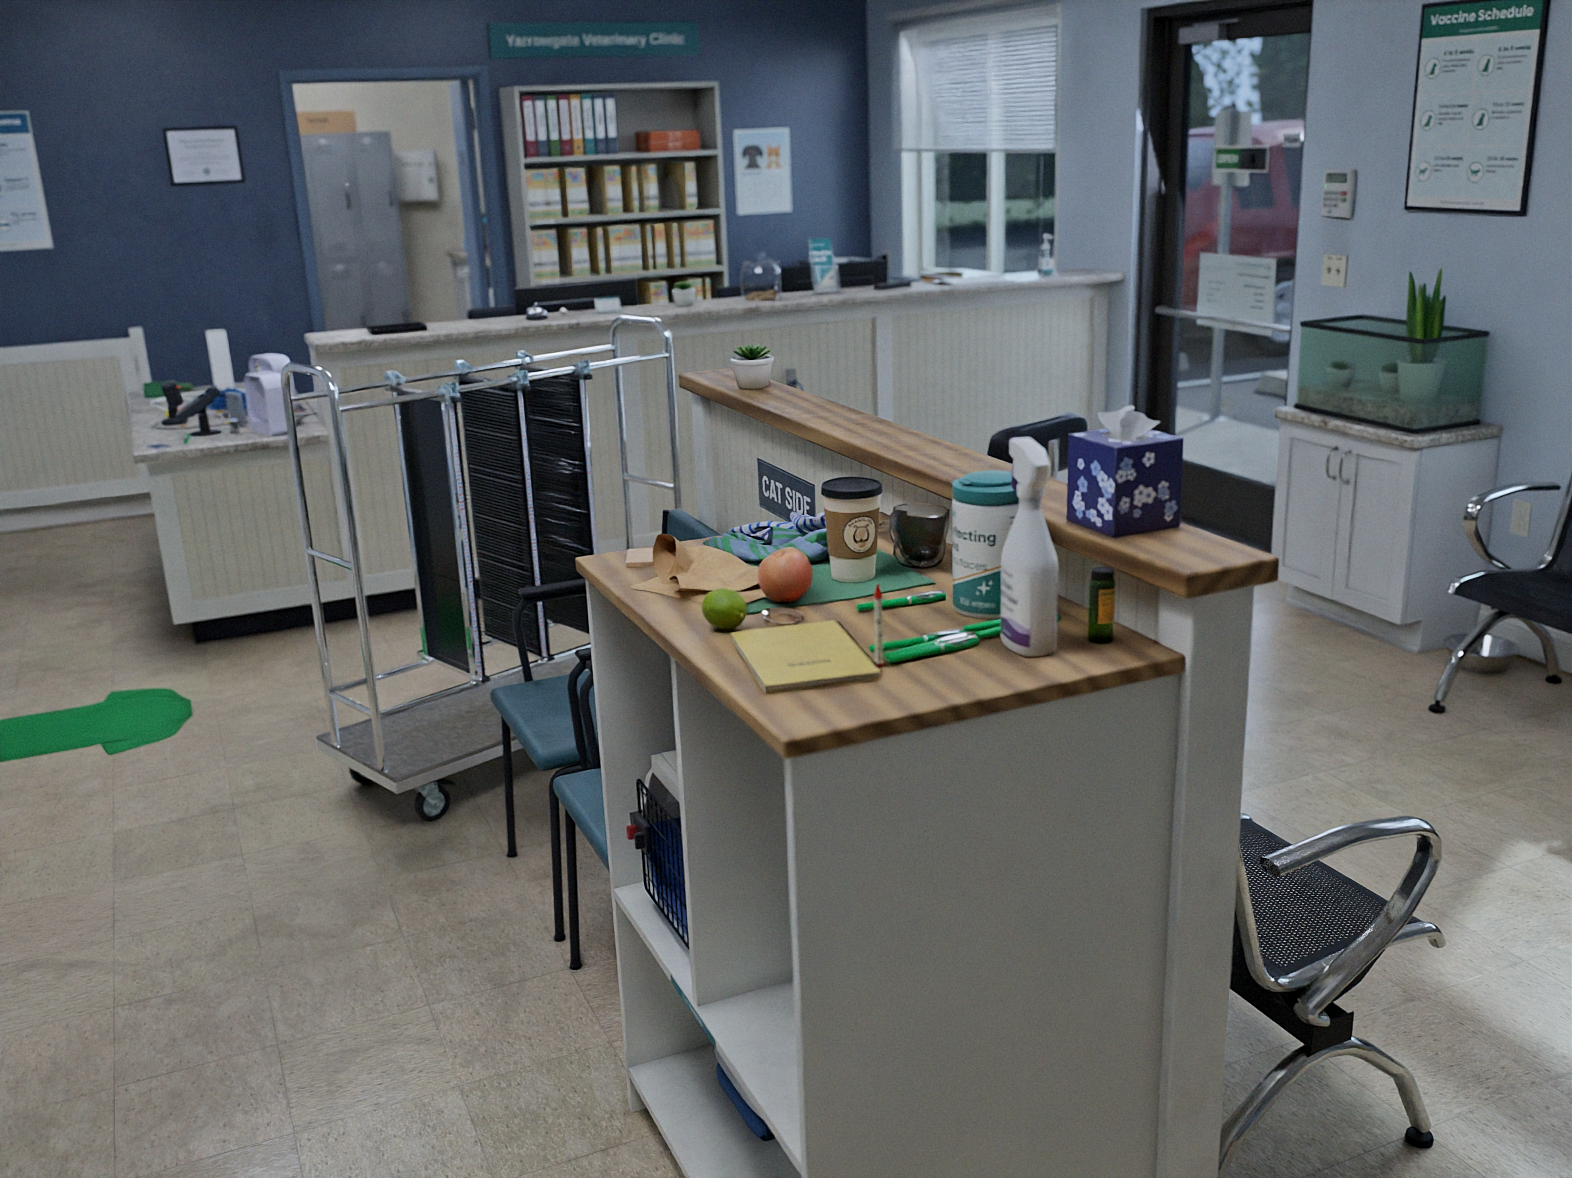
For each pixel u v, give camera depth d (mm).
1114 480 1955
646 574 2309
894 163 8152
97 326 7008
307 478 5334
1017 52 6841
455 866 3668
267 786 4164
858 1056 1848
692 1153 2462
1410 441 4595
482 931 3364
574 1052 2909
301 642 5352
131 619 5685
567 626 4340
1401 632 4908
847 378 6126
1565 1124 2602
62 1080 2880
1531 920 3250
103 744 4492
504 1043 2946
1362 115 5064
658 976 2668
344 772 4237
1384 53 4936
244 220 7150
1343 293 5270
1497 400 4737
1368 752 4121
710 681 1872
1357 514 4891
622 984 2641
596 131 7425
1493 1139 2571
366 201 10453
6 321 6846
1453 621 4881
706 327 5798
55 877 3687
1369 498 4830
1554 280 4479
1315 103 5251
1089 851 1917
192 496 5188
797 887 1741
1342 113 5144
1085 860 1919
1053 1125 2024
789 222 8312
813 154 8264
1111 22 6229
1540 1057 2786
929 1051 1895
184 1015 3081
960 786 1801
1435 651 4858
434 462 3906
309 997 3129
